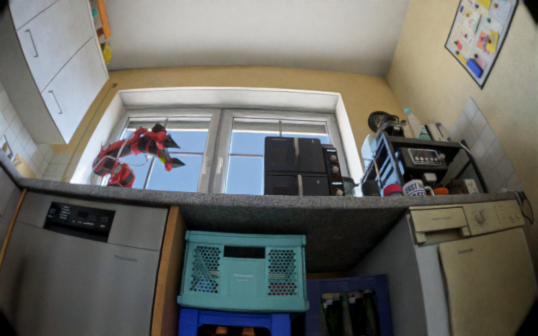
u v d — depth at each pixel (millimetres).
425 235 665
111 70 2167
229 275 687
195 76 2086
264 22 1903
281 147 1057
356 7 1756
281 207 700
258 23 1910
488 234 646
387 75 2219
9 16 635
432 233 668
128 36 1918
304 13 1834
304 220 754
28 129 1203
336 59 2145
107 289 534
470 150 1167
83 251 587
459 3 1055
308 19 1872
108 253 595
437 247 635
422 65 1623
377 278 757
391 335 631
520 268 527
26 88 971
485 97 1015
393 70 2092
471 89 1128
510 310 445
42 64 979
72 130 1365
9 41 734
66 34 1126
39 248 563
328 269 1134
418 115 1735
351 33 1941
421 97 1679
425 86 1613
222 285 669
